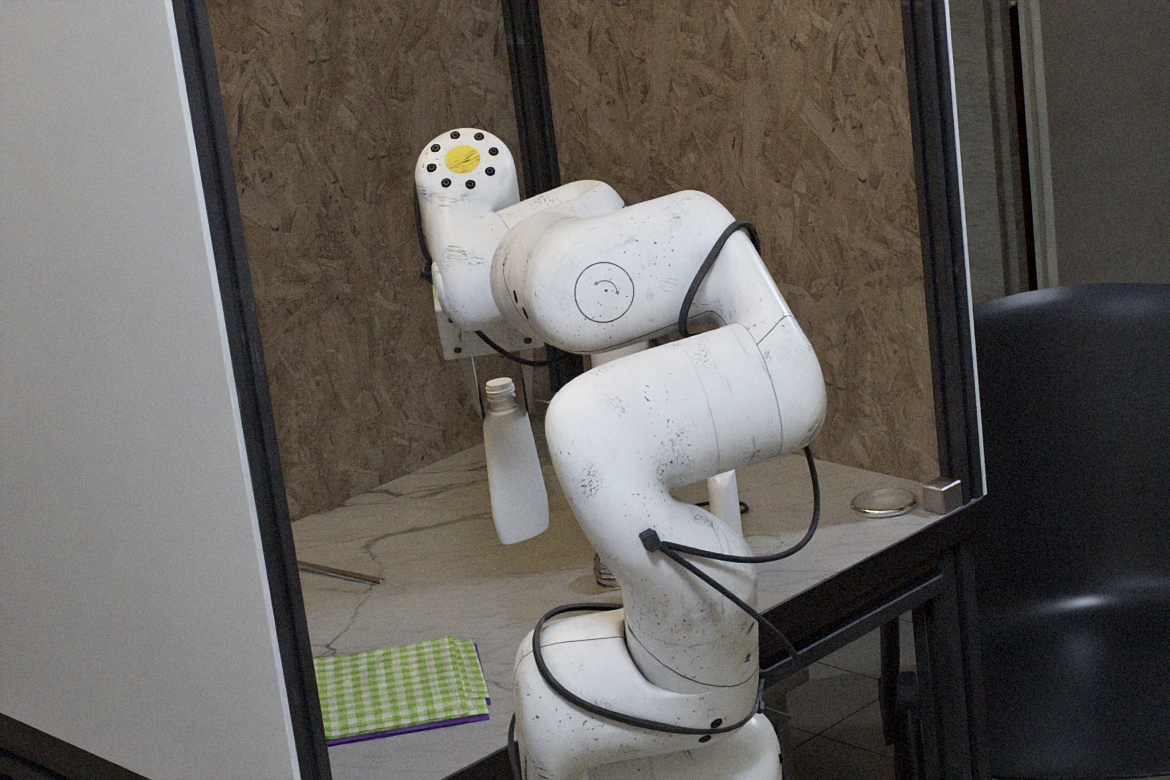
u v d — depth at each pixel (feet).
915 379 8.661
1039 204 14.782
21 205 6.929
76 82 6.554
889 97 8.388
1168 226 15.327
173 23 6.192
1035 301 10.726
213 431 6.560
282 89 8.868
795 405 5.207
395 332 9.353
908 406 8.720
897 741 10.331
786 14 8.609
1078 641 10.527
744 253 5.378
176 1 6.189
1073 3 14.550
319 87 8.974
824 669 13.933
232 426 6.489
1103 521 10.742
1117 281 15.150
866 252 8.656
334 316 9.154
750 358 5.205
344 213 9.122
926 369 8.612
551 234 5.479
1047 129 14.606
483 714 7.461
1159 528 10.696
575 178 9.607
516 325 5.773
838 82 8.529
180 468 6.727
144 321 6.648
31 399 7.195
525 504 7.288
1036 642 10.529
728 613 5.277
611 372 5.201
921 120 8.209
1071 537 10.746
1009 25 14.559
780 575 8.168
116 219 6.604
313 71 8.947
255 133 8.817
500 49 9.509
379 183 9.210
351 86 9.067
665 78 9.111
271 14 8.795
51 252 6.886
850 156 8.584
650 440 5.141
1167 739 9.492
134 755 7.356
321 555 8.817
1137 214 15.153
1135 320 10.675
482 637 7.993
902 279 8.574
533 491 7.304
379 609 8.305
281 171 8.912
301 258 9.021
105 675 7.344
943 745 8.841
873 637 14.243
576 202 5.958
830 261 8.788
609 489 5.100
